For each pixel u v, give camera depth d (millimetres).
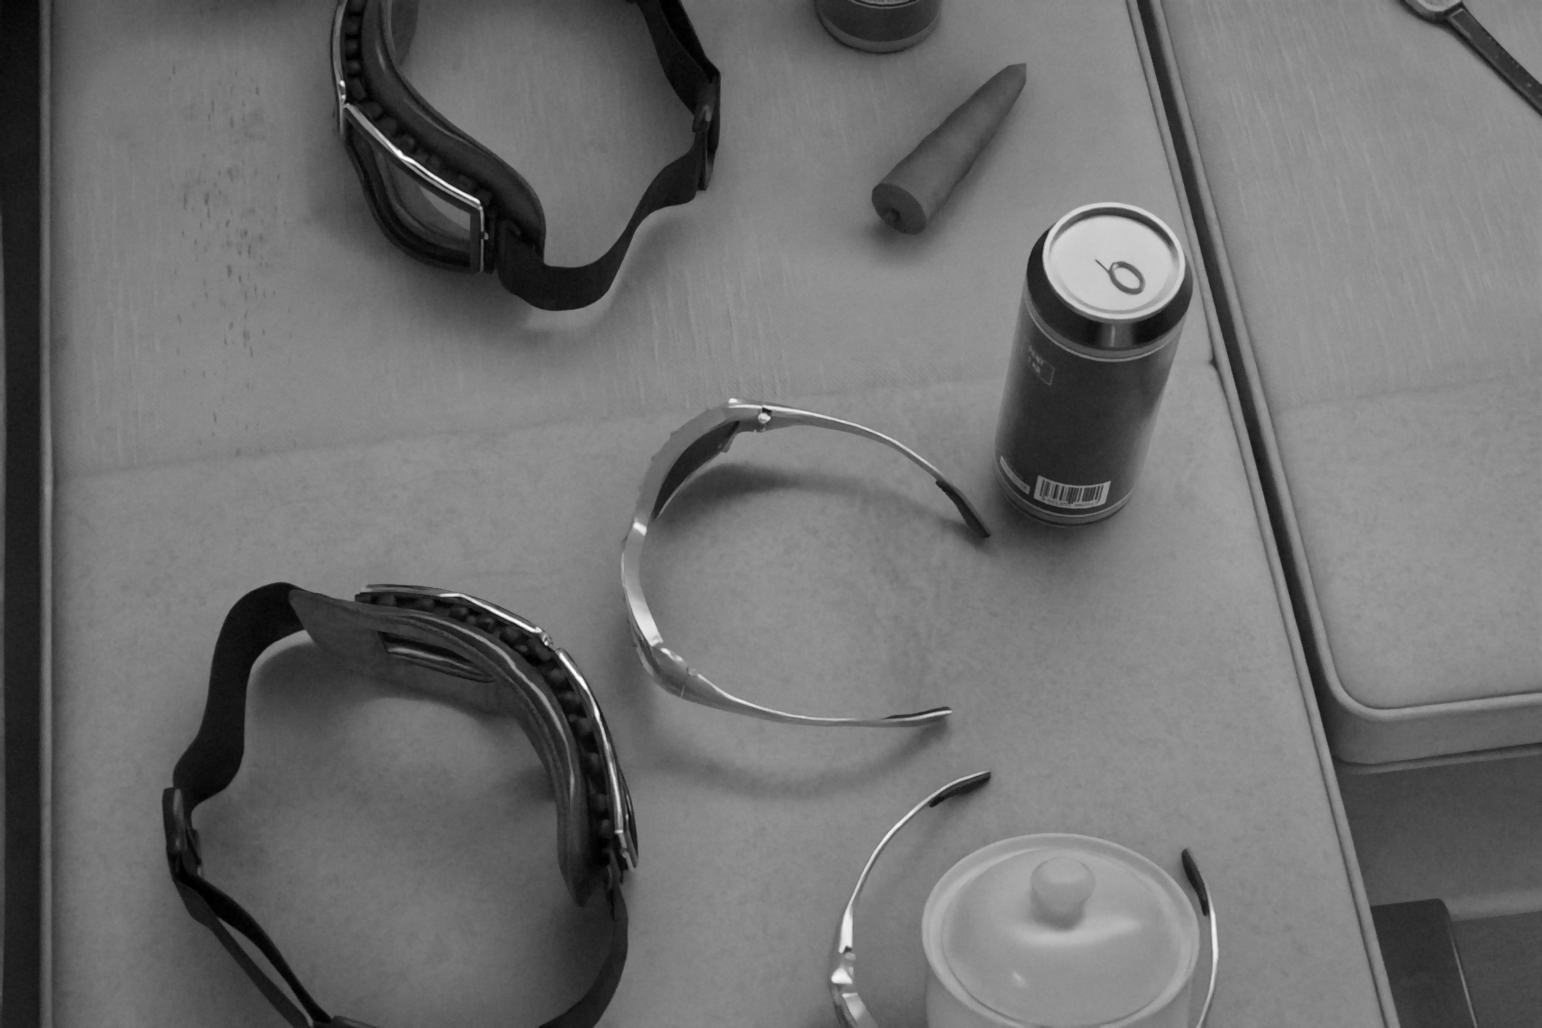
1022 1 1330
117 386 1211
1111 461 1118
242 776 1115
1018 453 1134
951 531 1178
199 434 1202
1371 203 1273
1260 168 1284
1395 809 1258
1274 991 1080
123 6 1320
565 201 1264
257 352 1219
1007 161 1281
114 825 1105
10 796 1192
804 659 1147
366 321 1227
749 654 1147
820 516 1180
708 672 1143
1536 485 1197
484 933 1082
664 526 1177
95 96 1293
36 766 1199
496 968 1075
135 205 1259
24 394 1294
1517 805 1260
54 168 1280
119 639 1148
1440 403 1222
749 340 1228
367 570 1163
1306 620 1183
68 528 1180
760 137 1283
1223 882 1101
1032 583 1167
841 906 1090
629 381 1219
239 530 1175
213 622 1152
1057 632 1156
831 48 1311
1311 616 1175
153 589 1160
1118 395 1070
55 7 1328
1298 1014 1076
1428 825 1254
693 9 1319
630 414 1216
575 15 1317
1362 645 1162
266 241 1247
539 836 1103
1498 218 1268
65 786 1118
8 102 1381
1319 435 1215
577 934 1082
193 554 1169
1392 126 1294
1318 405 1227
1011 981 984
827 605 1159
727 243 1253
